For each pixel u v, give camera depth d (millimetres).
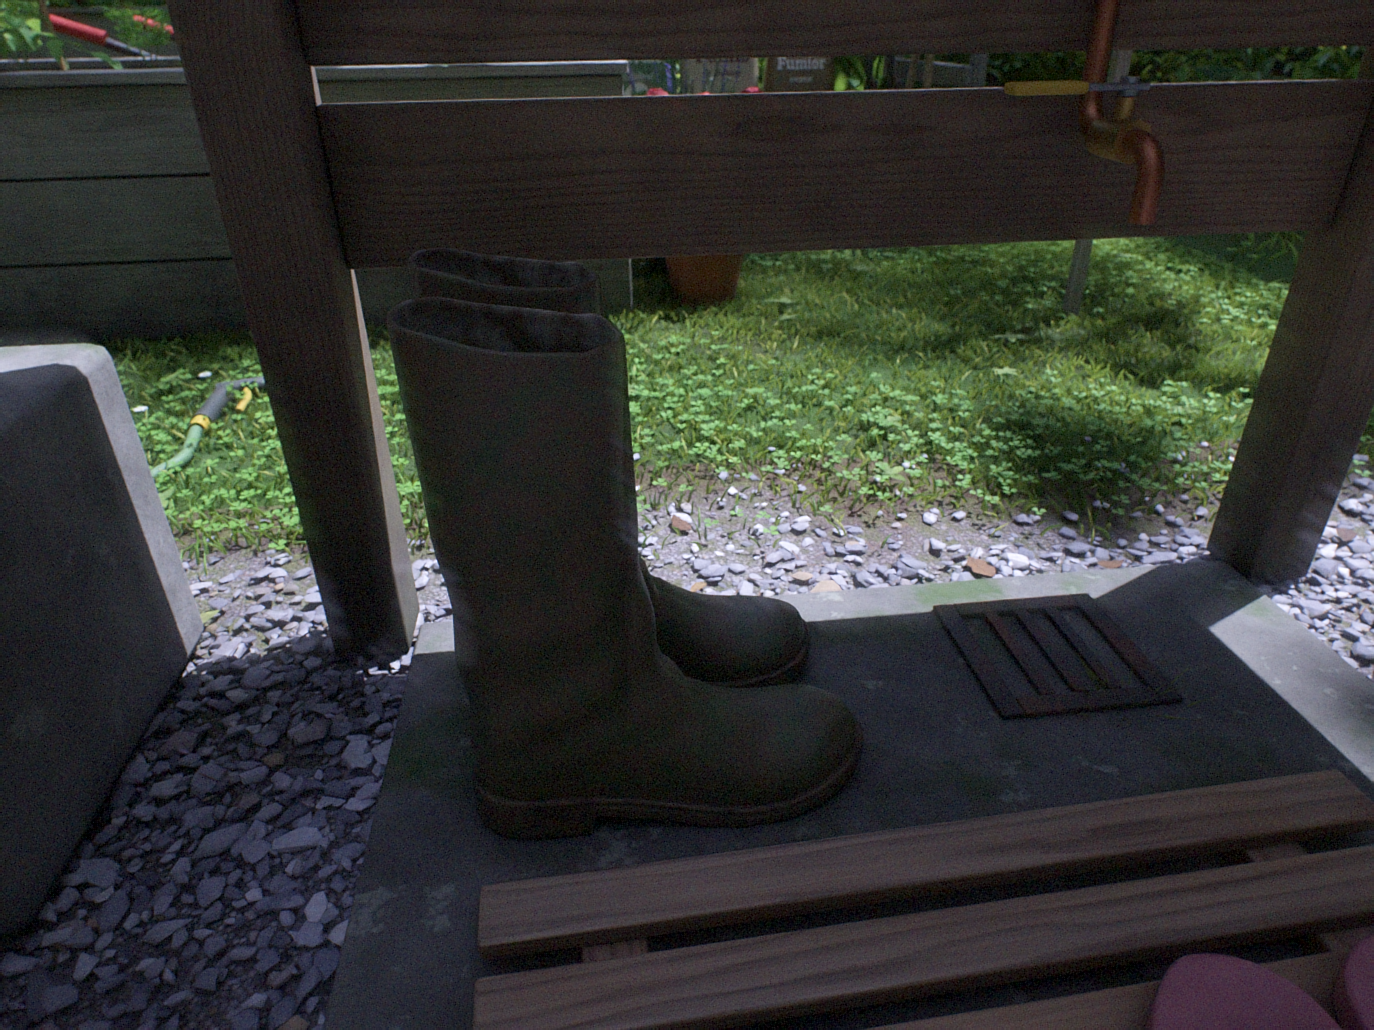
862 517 1065
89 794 650
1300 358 828
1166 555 977
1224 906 532
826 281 1941
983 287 1894
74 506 656
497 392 459
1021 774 677
